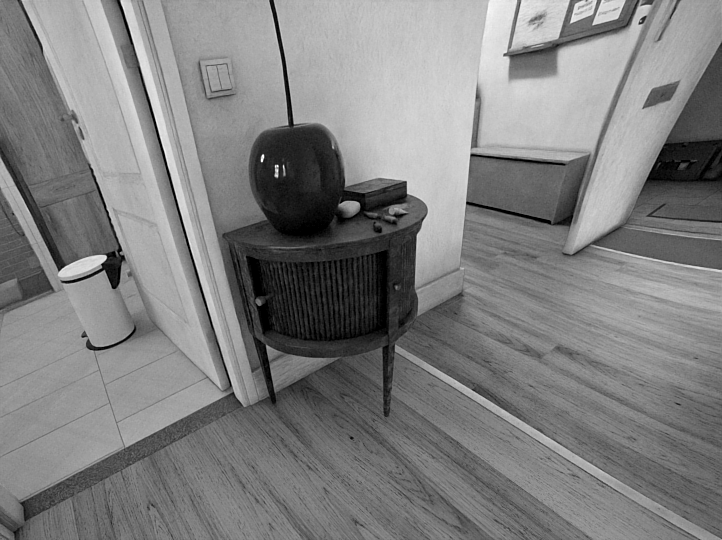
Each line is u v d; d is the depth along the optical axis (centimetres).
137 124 85.9
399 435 117.8
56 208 244.3
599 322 150.6
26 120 211.2
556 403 118.0
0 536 95.7
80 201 251.6
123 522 103.2
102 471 119.1
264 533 96.8
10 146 212.7
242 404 137.9
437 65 112.2
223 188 95.0
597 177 177.3
